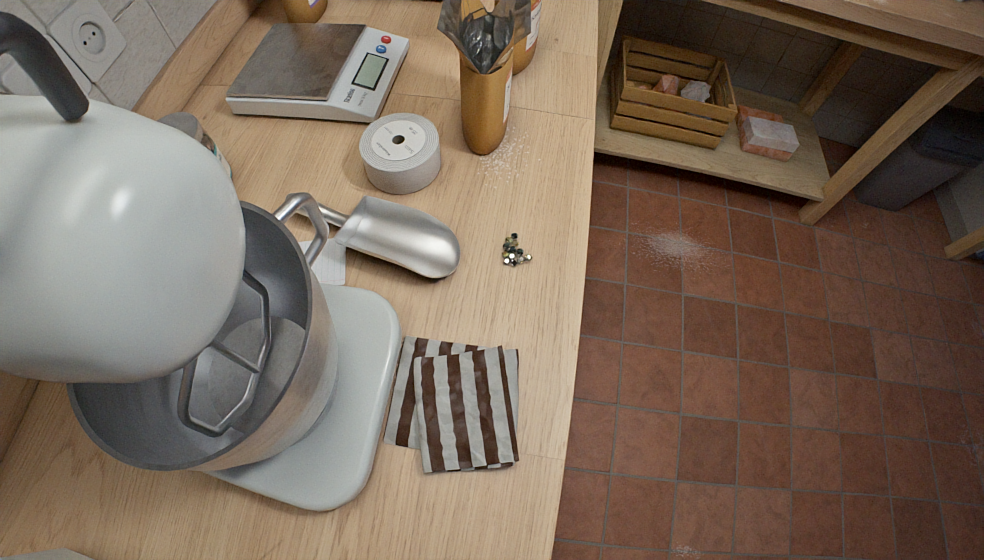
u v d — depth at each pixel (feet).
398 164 1.687
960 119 4.109
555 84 2.092
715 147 4.952
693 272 4.987
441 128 1.963
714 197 5.432
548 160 1.891
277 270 1.320
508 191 1.822
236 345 1.386
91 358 0.449
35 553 1.064
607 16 3.476
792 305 4.819
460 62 1.564
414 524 1.316
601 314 4.773
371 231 1.727
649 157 4.955
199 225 0.542
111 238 0.420
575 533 3.876
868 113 5.346
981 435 4.103
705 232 5.213
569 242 1.726
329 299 1.500
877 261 5.087
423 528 1.311
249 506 1.320
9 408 1.345
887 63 4.624
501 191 1.821
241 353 1.376
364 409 1.351
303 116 1.964
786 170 4.952
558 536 3.868
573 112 2.013
